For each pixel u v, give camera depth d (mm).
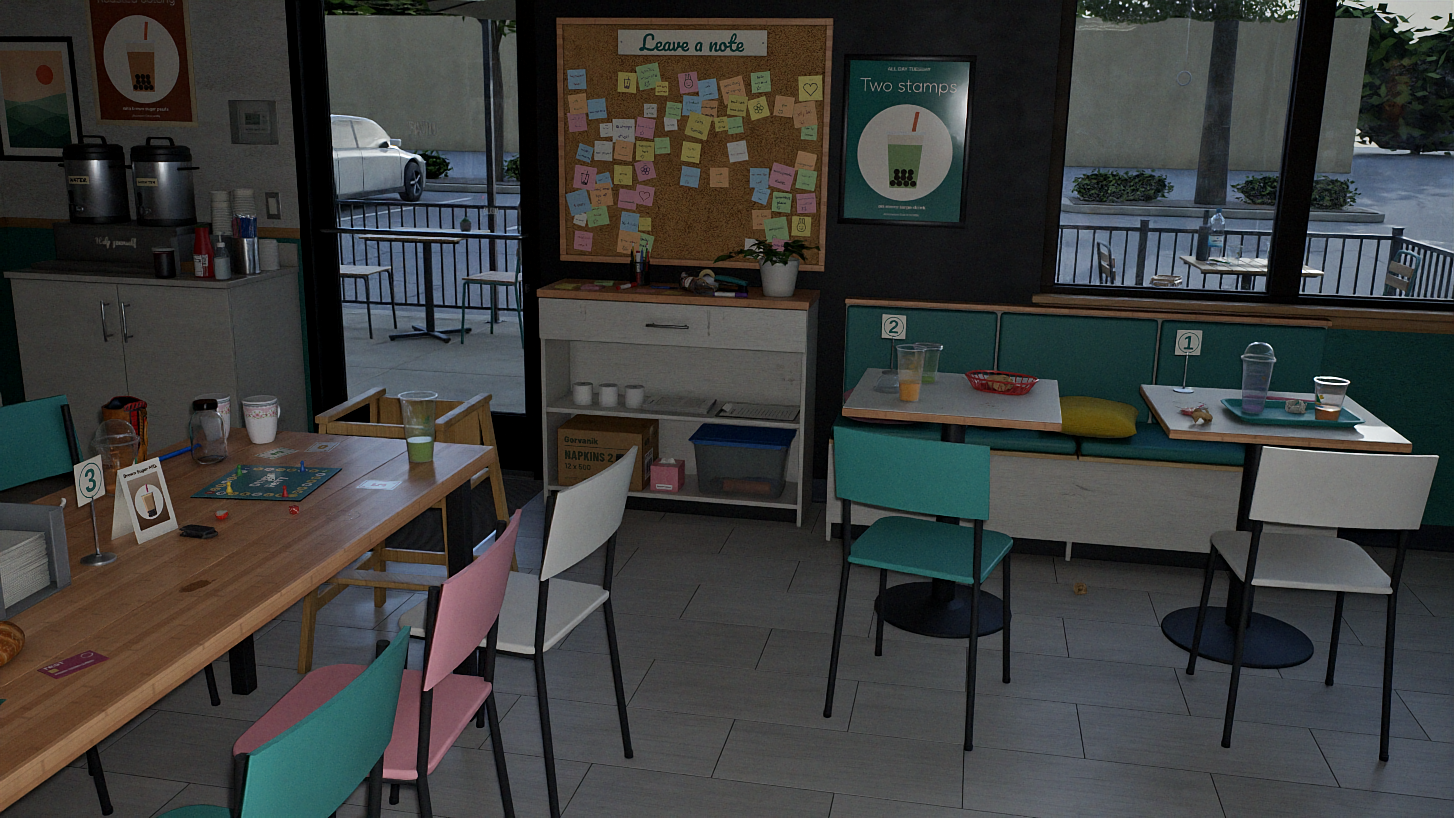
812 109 4744
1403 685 3551
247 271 5064
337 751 1680
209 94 5243
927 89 4653
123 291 4944
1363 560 3256
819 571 4352
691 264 4975
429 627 2077
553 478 5058
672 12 4777
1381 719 3125
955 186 4715
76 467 2251
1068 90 4576
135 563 2318
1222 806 2911
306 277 5349
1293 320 4506
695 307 4675
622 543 4597
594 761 3062
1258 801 2934
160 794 2883
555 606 2864
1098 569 4418
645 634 3806
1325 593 4230
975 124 4650
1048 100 4578
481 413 3656
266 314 5128
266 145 5245
